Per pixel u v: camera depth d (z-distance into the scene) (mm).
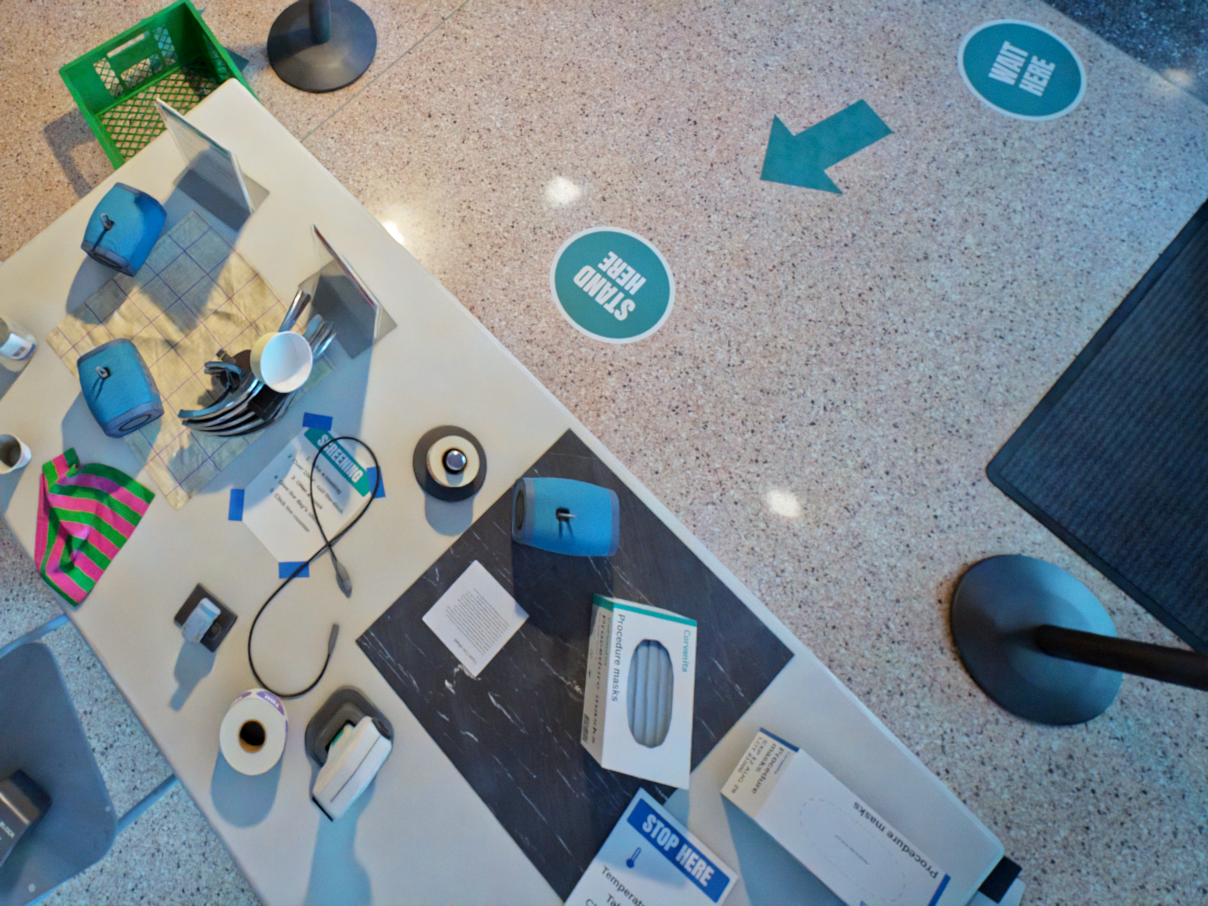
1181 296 1730
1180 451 1630
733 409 1741
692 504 1685
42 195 2068
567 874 891
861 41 2008
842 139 1925
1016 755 1492
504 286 1879
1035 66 1944
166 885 1542
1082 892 1417
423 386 1087
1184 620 1533
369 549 1024
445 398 1079
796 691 931
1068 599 1535
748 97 1984
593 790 915
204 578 1030
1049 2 1998
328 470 1061
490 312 1861
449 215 1950
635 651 891
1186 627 1529
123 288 1172
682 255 1866
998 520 1624
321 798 800
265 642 998
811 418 1721
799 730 918
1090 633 1418
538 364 1811
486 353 1094
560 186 1950
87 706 1659
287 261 1165
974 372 1723
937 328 1760
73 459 1095
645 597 976
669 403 1758
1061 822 1453
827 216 1866
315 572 1020
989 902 1412
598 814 907
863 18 2029
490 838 910
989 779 1483
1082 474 1632
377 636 988
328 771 811
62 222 1218
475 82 2066
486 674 963
